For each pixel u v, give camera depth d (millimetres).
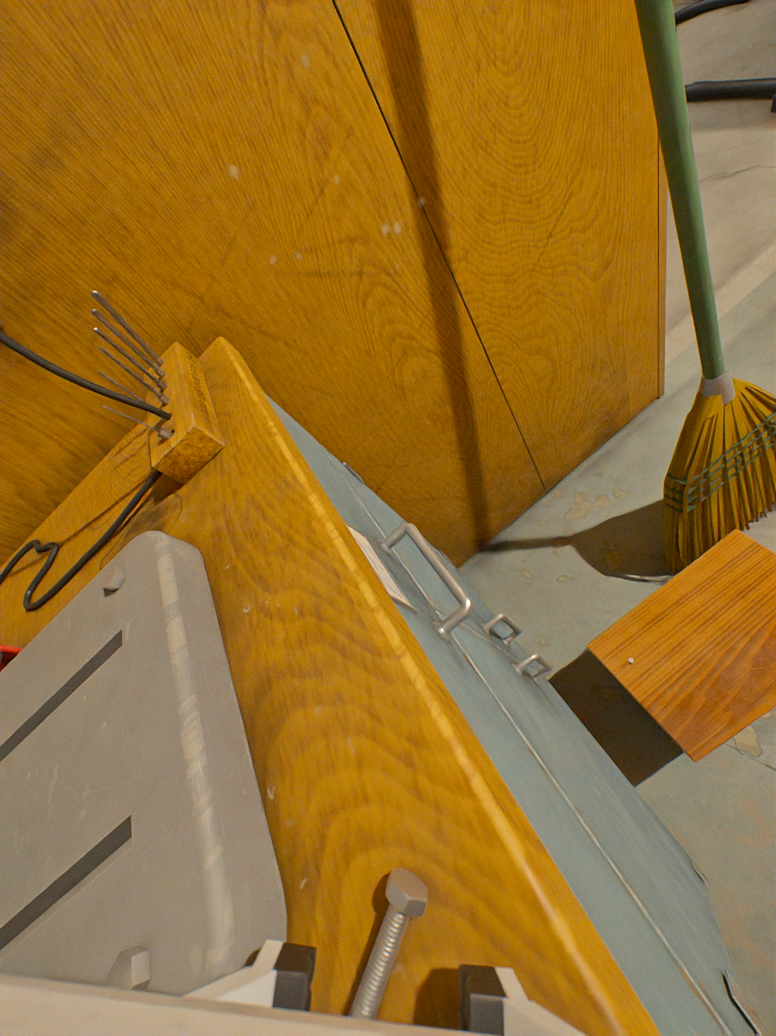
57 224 365
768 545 771
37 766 225
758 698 564
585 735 624
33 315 395
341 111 403
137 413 491
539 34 436
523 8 416
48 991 76
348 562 219
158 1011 74
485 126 467
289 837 172
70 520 446
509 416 791
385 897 145
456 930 131
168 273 421
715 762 687
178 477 339
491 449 828
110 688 220
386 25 380
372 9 369
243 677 222
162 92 345
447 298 578
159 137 360
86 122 336
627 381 891
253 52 353
